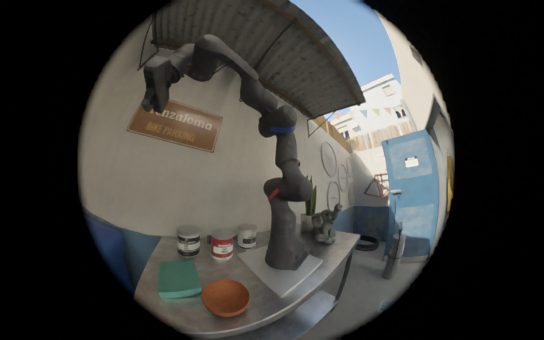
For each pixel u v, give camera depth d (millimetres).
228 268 304
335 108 1104
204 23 338
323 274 272
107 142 253
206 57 223
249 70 307
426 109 418
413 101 694
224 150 698
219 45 209
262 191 812
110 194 245
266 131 498
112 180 267
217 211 602
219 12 276
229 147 722
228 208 644
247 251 436
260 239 600
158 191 436
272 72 816
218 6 225
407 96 826
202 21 317
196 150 594
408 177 862
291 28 401
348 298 459
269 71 810
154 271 153
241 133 795
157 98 200
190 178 550
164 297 84
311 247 501
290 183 387
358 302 344
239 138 778
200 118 629
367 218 1849
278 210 413
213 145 656
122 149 327
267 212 802
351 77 632
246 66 296
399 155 1026
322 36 396
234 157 731
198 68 254
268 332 203
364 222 1878
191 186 546
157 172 449
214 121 683
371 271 720
